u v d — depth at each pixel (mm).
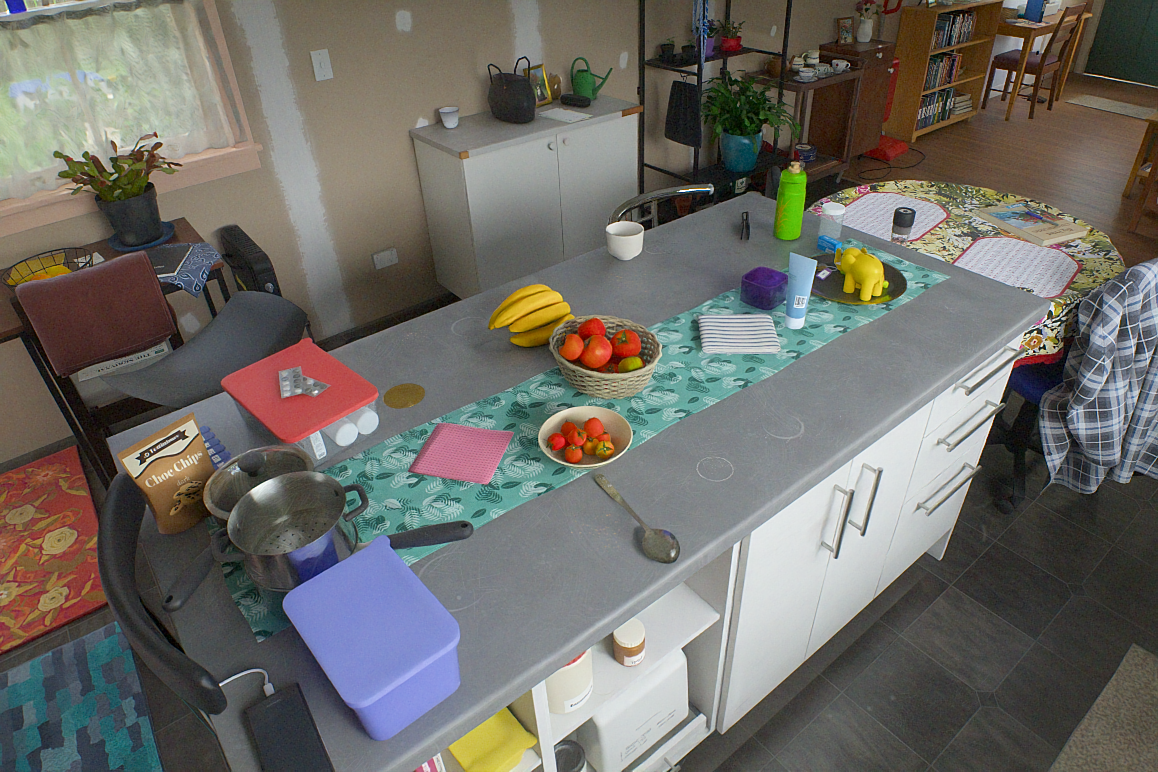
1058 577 2137
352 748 869
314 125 2955
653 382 1468
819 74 4307
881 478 1540
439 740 886
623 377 1355
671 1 3802
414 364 1554
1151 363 1914
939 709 1820
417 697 923
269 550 1038
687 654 1577
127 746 1799
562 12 3433
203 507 1183
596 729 1405
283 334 1941
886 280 1759
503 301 1765
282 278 3159
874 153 5181
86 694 1921
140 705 1894
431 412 1414
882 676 1905
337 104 2975
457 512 1191
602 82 3399
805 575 1510
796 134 3696
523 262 3382
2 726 1843
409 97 3155
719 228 2069
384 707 913
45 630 2094
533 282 1839
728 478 1234
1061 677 1871
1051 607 2052
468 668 956
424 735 881
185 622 1027
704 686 1573
